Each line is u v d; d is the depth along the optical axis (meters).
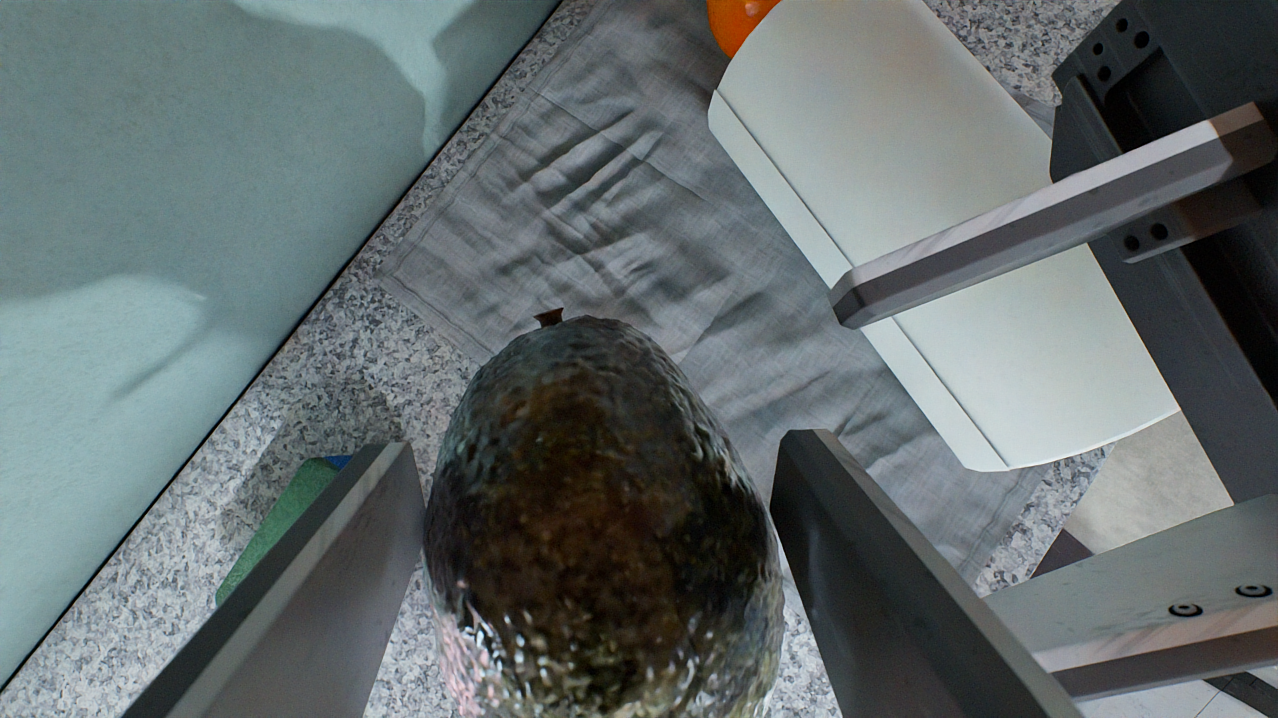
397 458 0.082
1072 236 0.079
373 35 0.261
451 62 0.312
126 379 0.263
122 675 0.303
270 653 0.051
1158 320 0.104
